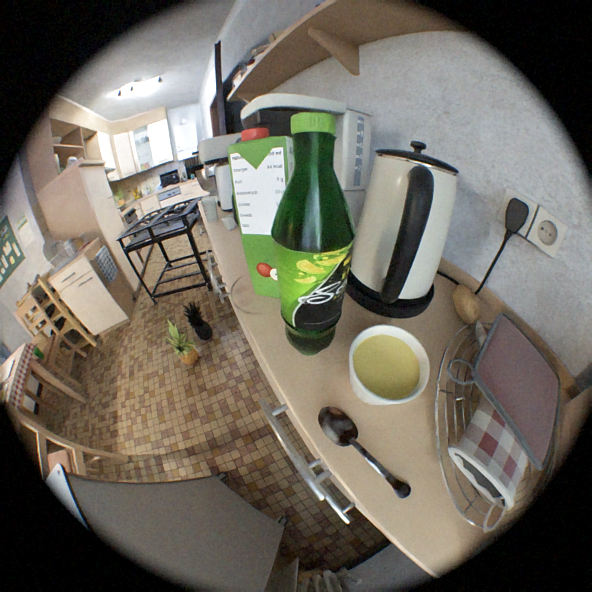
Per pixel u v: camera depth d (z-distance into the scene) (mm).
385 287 177
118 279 1300
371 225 219
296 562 170
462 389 158
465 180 225
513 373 111
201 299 1596
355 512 455
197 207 1291
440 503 67
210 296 1623
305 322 158
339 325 250
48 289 584
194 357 1061
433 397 160
